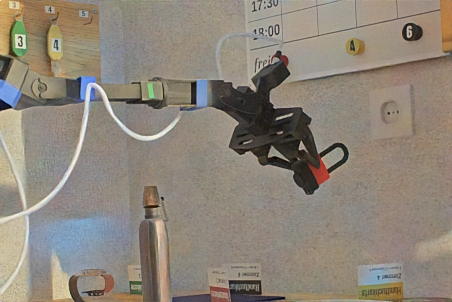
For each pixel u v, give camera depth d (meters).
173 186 2.083
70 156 2.096
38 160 2.044
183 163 2.062
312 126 1.813
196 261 2.030
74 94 1.388
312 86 1.814
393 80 1.686
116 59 2.193
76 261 2.086
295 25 1.829
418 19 1.637
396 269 1.578
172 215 2.084
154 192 1.502
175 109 2.081
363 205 1.728
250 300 1.625
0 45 1.989
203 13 2.024
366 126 1.725
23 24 2.007
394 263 1.576
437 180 1.622
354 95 1.745
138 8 2.172
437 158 1.622
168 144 2.096
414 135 1.654
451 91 1.605
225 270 1.550
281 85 1.868
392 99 1.672
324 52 1.779
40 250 2.032
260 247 1.902
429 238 1.631
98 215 2.131
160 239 1.485
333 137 1.777
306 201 1.821
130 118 2.187
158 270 1.483
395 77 1.683
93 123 2.140
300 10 1.821
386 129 1.682
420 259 1.643
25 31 2.009
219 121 1.987
